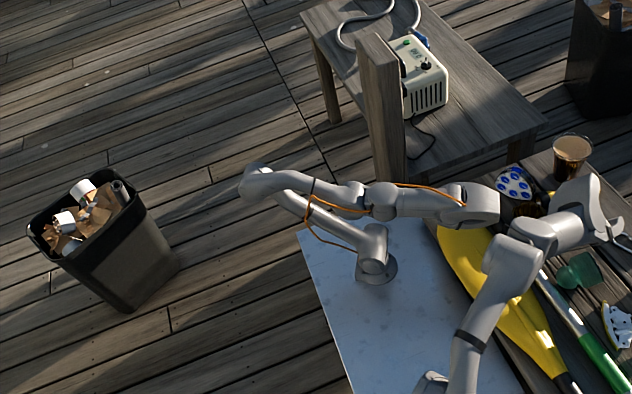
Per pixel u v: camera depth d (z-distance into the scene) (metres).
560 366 1.011
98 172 1.980
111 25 3.794
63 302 2.222
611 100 2.210
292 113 2.753
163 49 3.426
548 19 2.855
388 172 1.444
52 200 2.664
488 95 1.654
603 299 1.116
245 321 1.996
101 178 2.002
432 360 1.172
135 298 2.074
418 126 1.624
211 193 2.477
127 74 3.313
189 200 2.475
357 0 2.178
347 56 1.934
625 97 2.200
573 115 2.360
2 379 2.032
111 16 3.890
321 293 1.339
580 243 0.824
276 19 3.400
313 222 1.198
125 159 2.772
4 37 4.021
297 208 1.172
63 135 3.015
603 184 1.307
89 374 1.973
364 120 2.605
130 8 3.917
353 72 1.864
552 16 2.866
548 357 1.027
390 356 1.197
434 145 1.558
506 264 0.698
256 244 2.228
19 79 3.543
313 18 2.152
